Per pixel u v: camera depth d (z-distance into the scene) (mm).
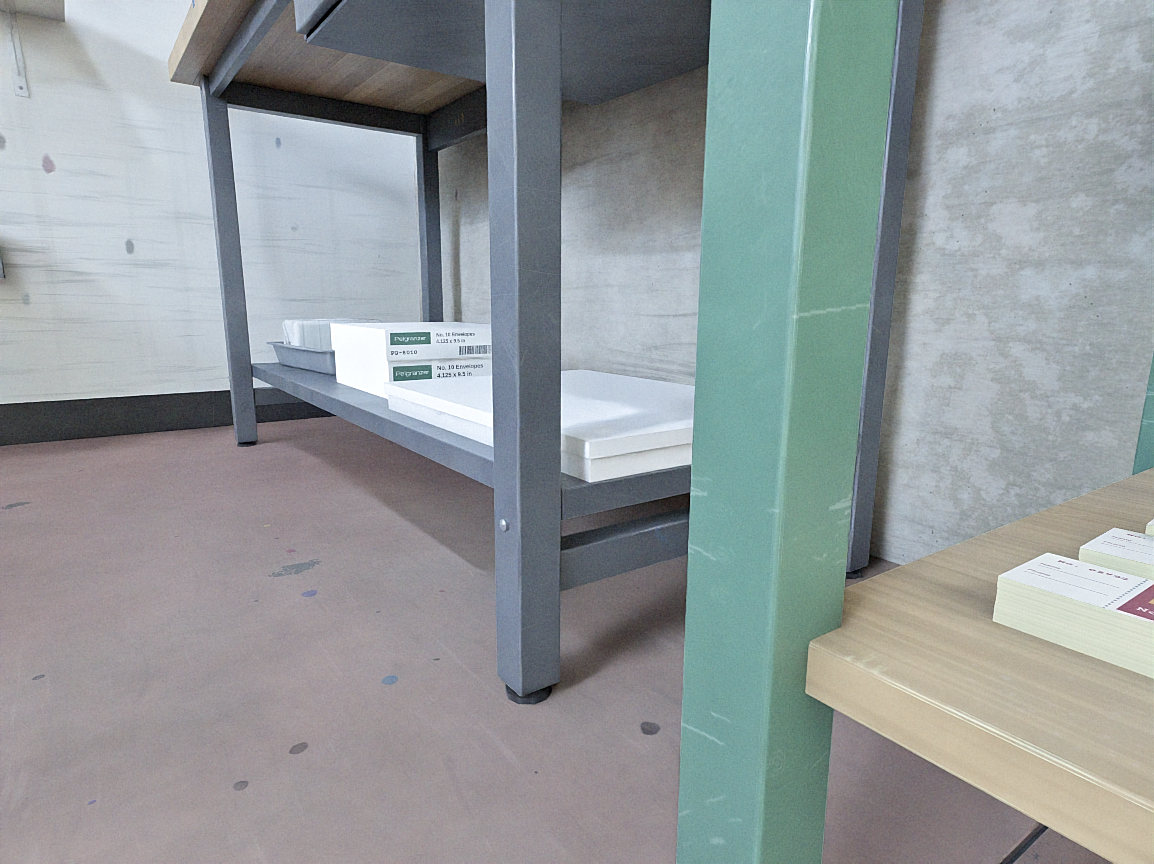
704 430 293
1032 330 809
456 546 1029
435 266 1899
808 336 257
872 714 271
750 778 293
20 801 512
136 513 1176
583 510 630
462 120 1662
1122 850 208
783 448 261
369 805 507
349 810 502
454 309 2035
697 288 1232
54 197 1667
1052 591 292
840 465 284
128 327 1793
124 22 1691
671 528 706
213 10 1177
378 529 1102
